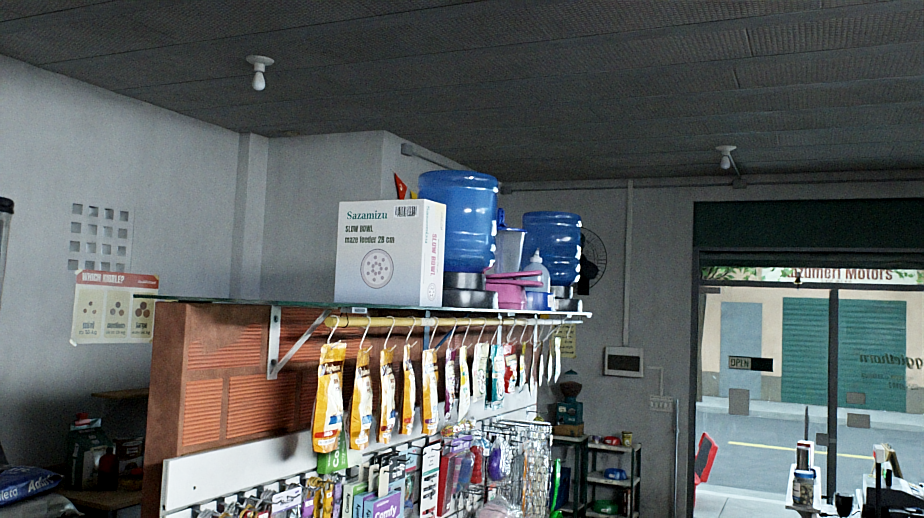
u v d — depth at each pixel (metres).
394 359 2.347
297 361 1.902
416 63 3.495
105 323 4.198
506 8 2.808
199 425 1.602
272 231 5.203
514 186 6.671
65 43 3.439
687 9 2.752
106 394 4.097
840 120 4.170
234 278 5.069
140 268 4.414
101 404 4.179
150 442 1.582
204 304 1.614
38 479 3.295
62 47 3.498
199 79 3.920
